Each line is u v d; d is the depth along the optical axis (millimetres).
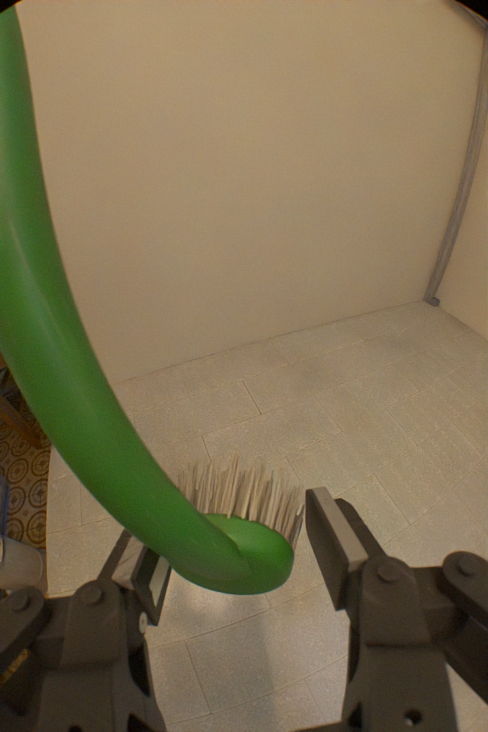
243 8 179
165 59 217
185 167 347
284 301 617
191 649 229
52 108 210
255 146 356
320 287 628
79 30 144
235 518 64
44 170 265
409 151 427
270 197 432
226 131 325
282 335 689
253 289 563
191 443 463
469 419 451
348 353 625
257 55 242
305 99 312
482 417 449
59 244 349
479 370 556
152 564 61
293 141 365
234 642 236
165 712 166
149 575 57
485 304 623
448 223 624
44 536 951
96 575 294
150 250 423
